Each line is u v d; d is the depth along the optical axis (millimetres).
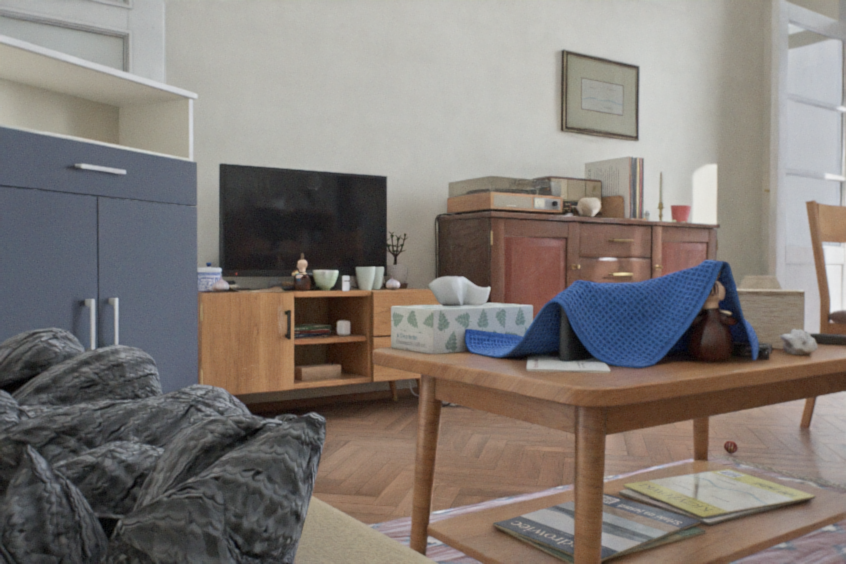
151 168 2127
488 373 1006
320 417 300
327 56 3342
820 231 2883
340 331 3040
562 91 4090
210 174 3070
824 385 1294
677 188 4638
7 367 480
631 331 1102
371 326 3033
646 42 4461
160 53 2625
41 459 275
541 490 2072
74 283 1899
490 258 3311
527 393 943
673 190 4618
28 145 1777
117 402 390
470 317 1243
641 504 1345
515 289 3385
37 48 1796
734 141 4936
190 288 2275
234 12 3111
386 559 395
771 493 1411
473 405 1162
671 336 1094
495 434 2771
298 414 3131
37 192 1800
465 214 3446
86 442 369
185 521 258
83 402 442
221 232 2875
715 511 1305
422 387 1252
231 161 3116
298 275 2881
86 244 1930
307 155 3300
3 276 1724
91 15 2484
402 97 3556
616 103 4307
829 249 4529
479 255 3375
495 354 1175
